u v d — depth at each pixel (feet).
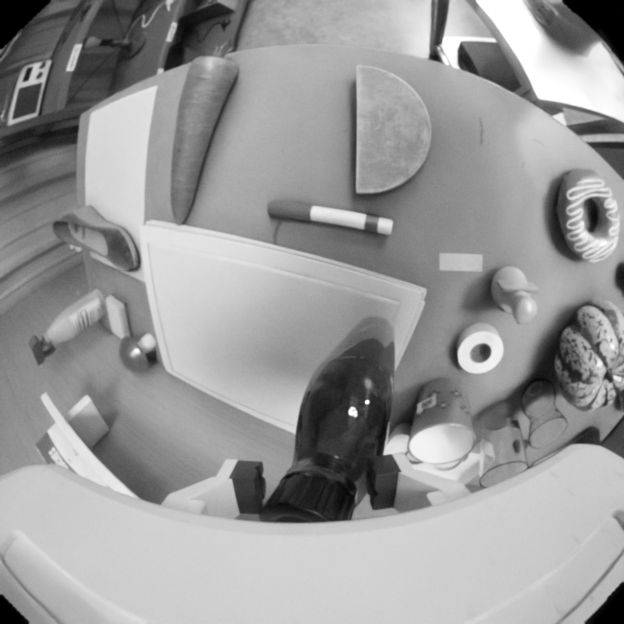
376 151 0.659
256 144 0.849
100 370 1.693
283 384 1.278
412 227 0.822
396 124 0.590
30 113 0.739
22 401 1.125
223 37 2.062
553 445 0.960
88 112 0.946
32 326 1.789
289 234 0.999
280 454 1.516
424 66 0.493
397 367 1.119
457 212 0.734
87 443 1.112
